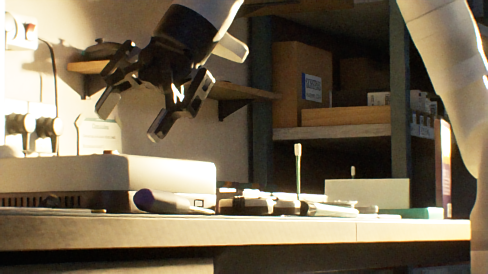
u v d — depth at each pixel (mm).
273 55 3149
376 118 3023
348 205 2100
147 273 1393
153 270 1405
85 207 1486
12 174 1534
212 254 1570
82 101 2476
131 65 1676
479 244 1941
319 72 3246
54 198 1456
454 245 2481
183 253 1536
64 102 2421
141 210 1449
